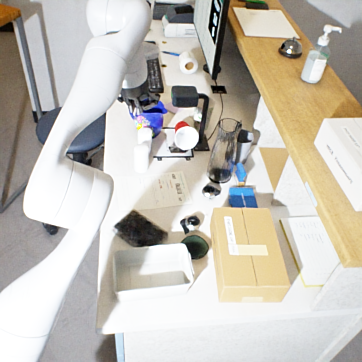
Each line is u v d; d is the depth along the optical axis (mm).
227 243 918
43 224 1971
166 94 1517
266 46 1370
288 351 1103
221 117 1437
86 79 542
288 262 989
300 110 1082
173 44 1847
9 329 496
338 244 754
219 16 1292
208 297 895
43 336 521
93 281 1875
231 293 857
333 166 891
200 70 1685
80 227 505
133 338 905
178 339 942
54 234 2046
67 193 477
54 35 2306
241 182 1164
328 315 922
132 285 896
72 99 531
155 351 980
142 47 693
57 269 514
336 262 987
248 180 1199
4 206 2126
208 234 1030
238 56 1819
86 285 1856
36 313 502
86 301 1796
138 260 934
